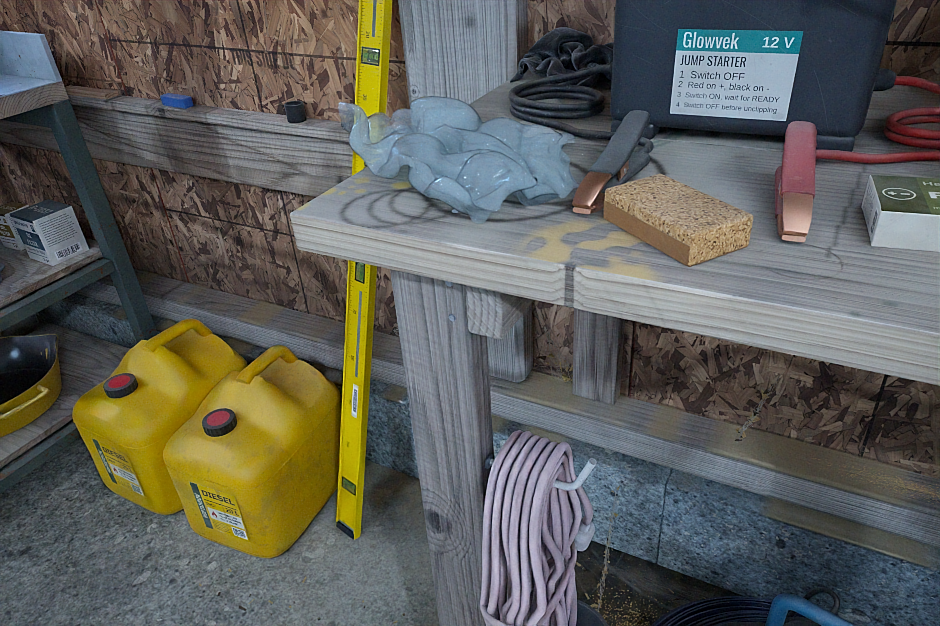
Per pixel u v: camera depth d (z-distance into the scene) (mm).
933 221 524
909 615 1198
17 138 1866
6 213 1665
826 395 1191
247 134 1470
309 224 663
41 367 1865
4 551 1557
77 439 1854
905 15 883
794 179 588
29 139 1843
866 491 1161
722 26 690
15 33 1466
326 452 1556
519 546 773
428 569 1444
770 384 1230
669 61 728
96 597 1440
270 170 1492
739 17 680
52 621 1401
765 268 529
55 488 1708
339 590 1415
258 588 1432
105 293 1967
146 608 1410
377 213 657
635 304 540
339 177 1411
